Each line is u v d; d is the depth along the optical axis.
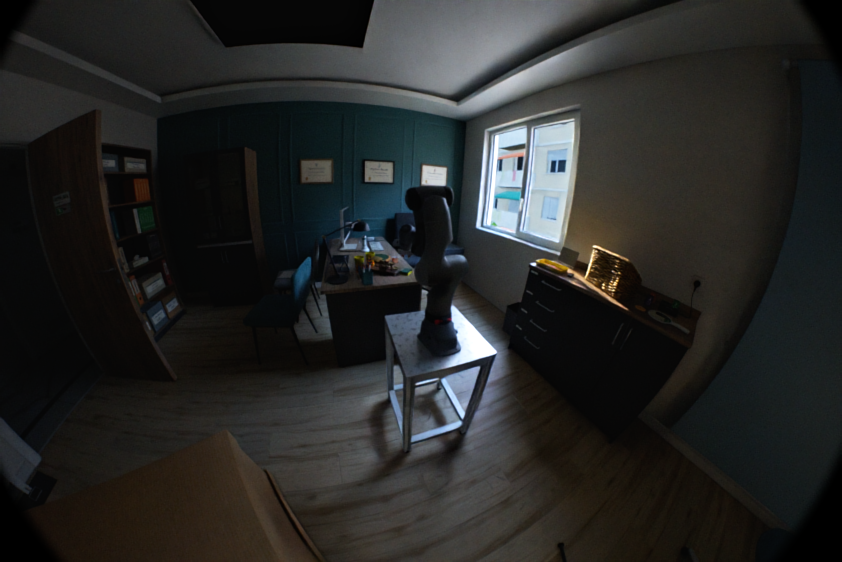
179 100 1.168
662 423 0.747
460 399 1.337
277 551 0.226
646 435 0.779
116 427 0.454
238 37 0.817
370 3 0.791
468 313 2.476
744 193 0.378
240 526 0.247
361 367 1.591
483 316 2.416
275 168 2.179
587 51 0.822
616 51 0.703
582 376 1.104
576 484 0.664
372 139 2.486
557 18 0.727
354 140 2.407
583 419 1.051
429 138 2.734
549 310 1.363
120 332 0.728
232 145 1.864
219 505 0.274
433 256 0.770
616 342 0.908
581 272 1.418
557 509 0.569
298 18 0.820
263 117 1.896
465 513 0.634
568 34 0.832
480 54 1.327
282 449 0.854
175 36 0.536
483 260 2.850
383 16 0.937
